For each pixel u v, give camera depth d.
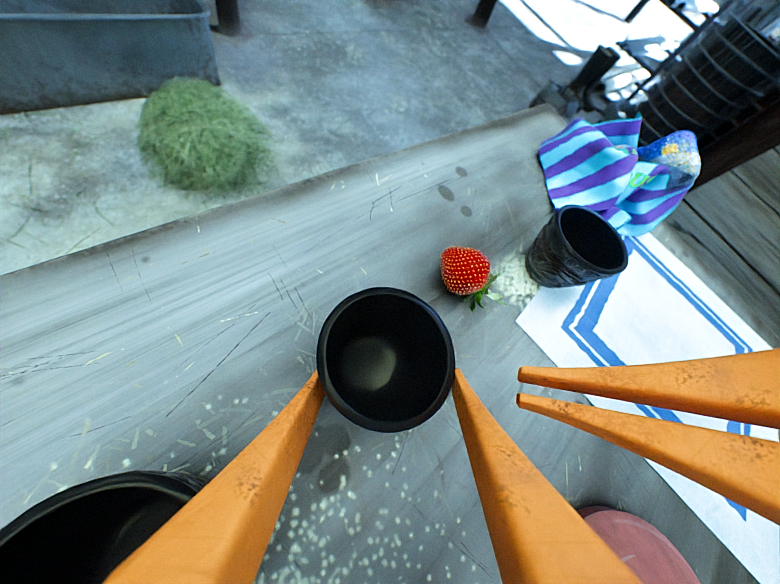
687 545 0.210
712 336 0.328
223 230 0.194
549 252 0.233
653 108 1.233
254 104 1.302
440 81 1.922
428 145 0.305
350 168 0.255
